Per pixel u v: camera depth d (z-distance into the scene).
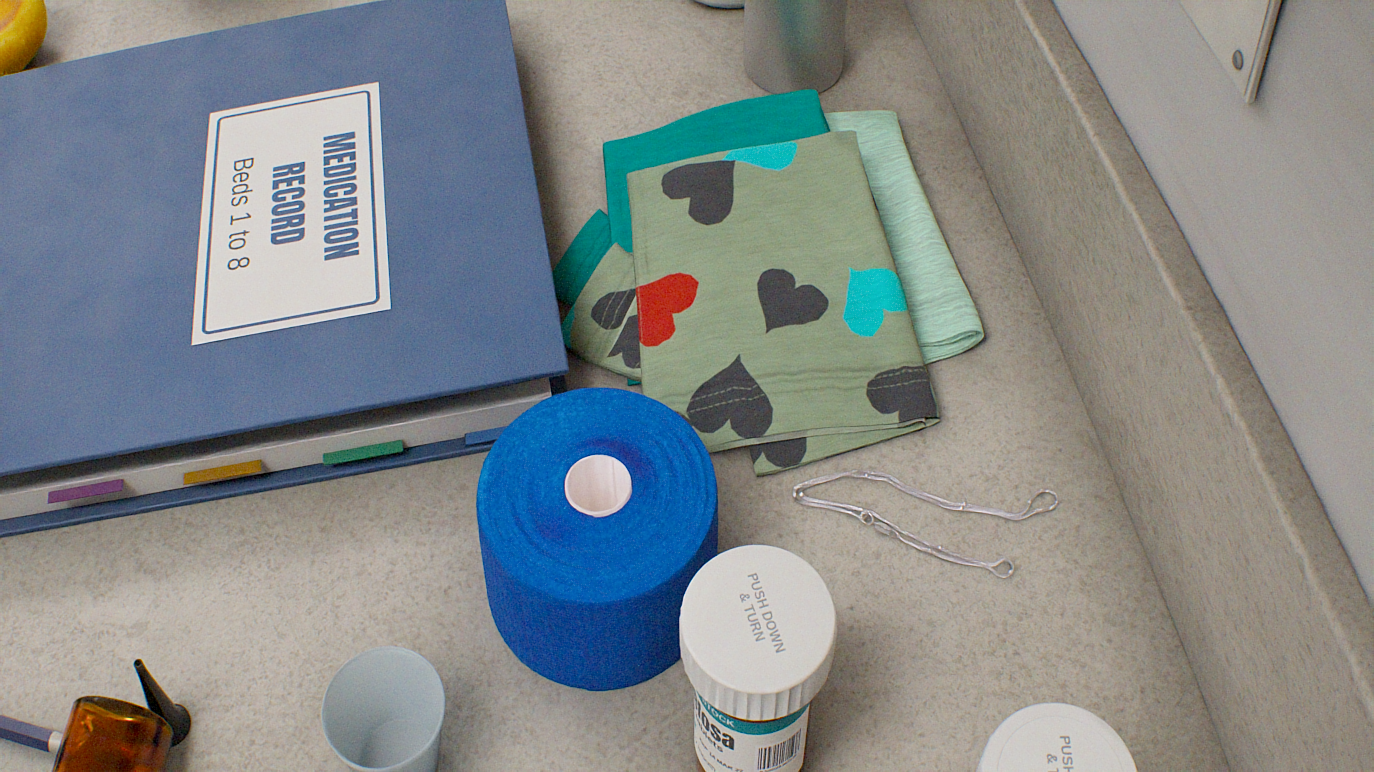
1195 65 0.486
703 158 0.652
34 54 0.755
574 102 0.725
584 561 0.478
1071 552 0.538
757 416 0.573
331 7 0.790
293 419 0.540
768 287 0.602
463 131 0.652
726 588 0.432
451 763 0.485
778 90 0.723
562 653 0.491
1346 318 0.406
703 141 0.673
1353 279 0.399
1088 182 0.552
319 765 0.484
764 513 0.554
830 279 0.602
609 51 0.754
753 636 0.421
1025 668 0.505
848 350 0.586
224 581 0.536
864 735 0.490
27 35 0.740
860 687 0.503
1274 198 0.442
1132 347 0.528
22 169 0.646
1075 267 0.577
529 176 0.630
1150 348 0.511
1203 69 0.480
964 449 0.573
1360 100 0.383
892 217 0.649
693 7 0.780
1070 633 0.514
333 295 0.583
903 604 0.525
